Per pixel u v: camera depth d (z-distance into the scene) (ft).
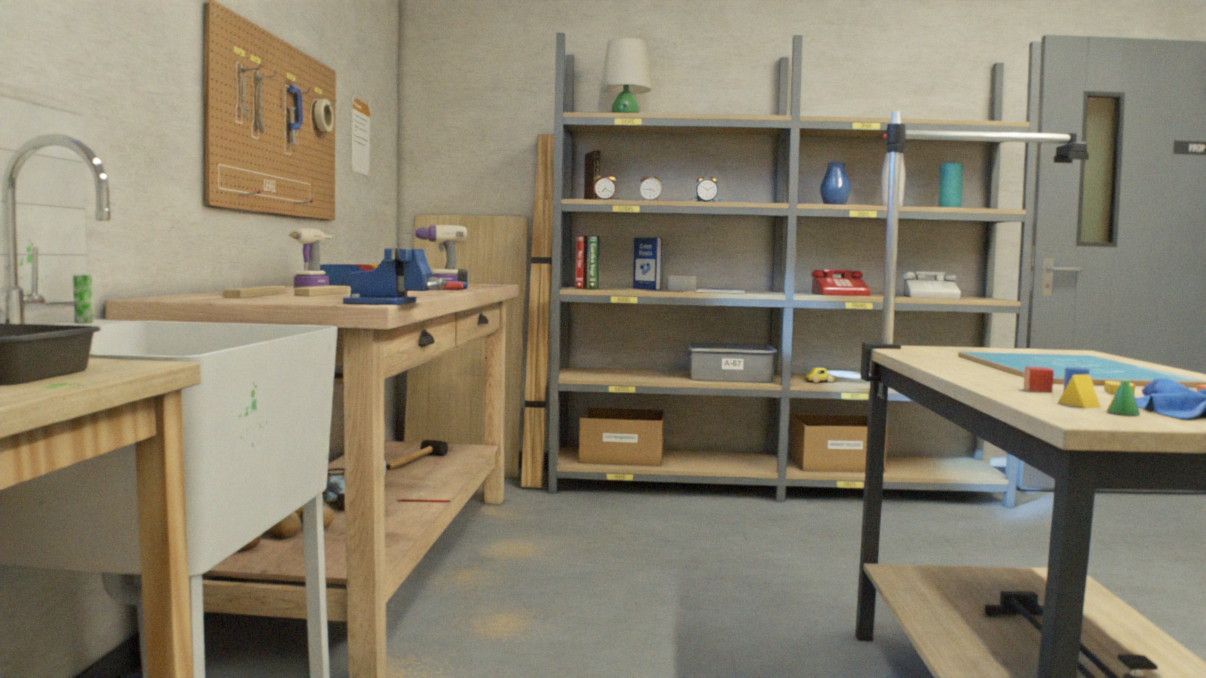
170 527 3.598
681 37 12.747
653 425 12.053
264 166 8.522
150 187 6.690
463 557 9.338
